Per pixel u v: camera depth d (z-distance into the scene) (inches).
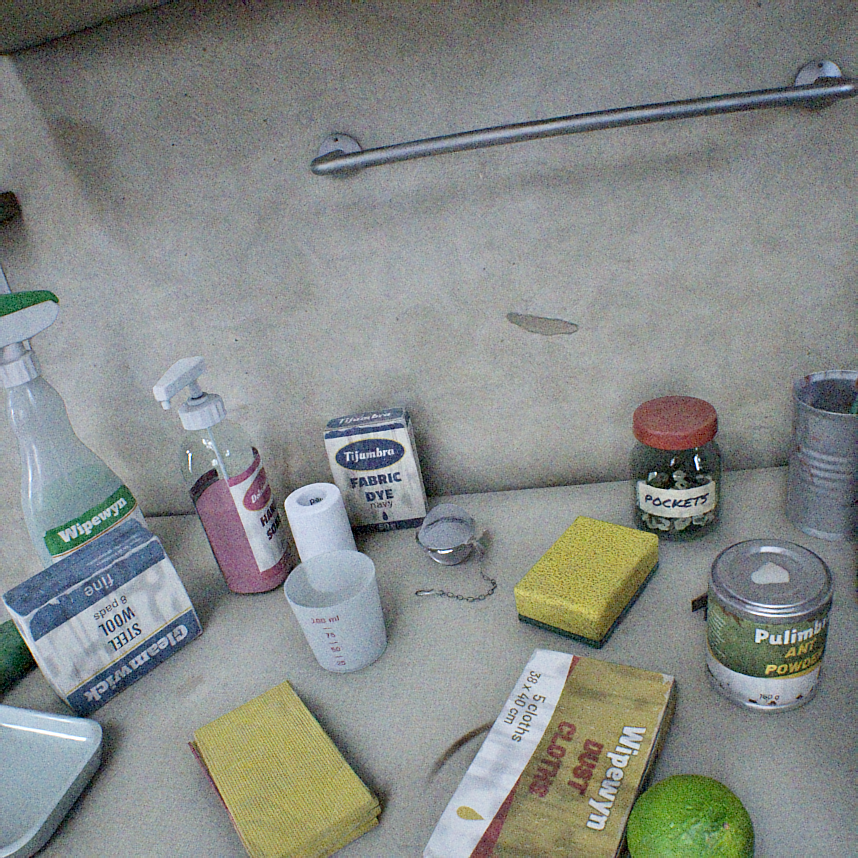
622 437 24.09
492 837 12.50
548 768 13.61
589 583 18.17
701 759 14.29
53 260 23.95
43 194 22.84
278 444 26.18
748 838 11.02
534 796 13.11
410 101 20.03
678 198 20.22
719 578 14.87
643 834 11.40
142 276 23.78
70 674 17.95
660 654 17.16
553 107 19.56
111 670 18.86
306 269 22.89
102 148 21.84
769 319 21.46
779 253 20.48
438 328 23.21
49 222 23.29
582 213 20.85
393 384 24.38
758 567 15.03
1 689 19.73
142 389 25.92
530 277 22.00
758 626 13.96
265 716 16.50
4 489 29.38
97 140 21.73
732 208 20.10
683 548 20.59
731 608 14.26
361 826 14.14
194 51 20.08
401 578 21.88
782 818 12.72
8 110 21.60
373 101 20.16
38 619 17.19
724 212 20.19
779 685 14.49
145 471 27.70
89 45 20.34
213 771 15.22
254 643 20.32
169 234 22.94
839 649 16.02
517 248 21.63
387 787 15.19
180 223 22.71
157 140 21.50
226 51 19.98
